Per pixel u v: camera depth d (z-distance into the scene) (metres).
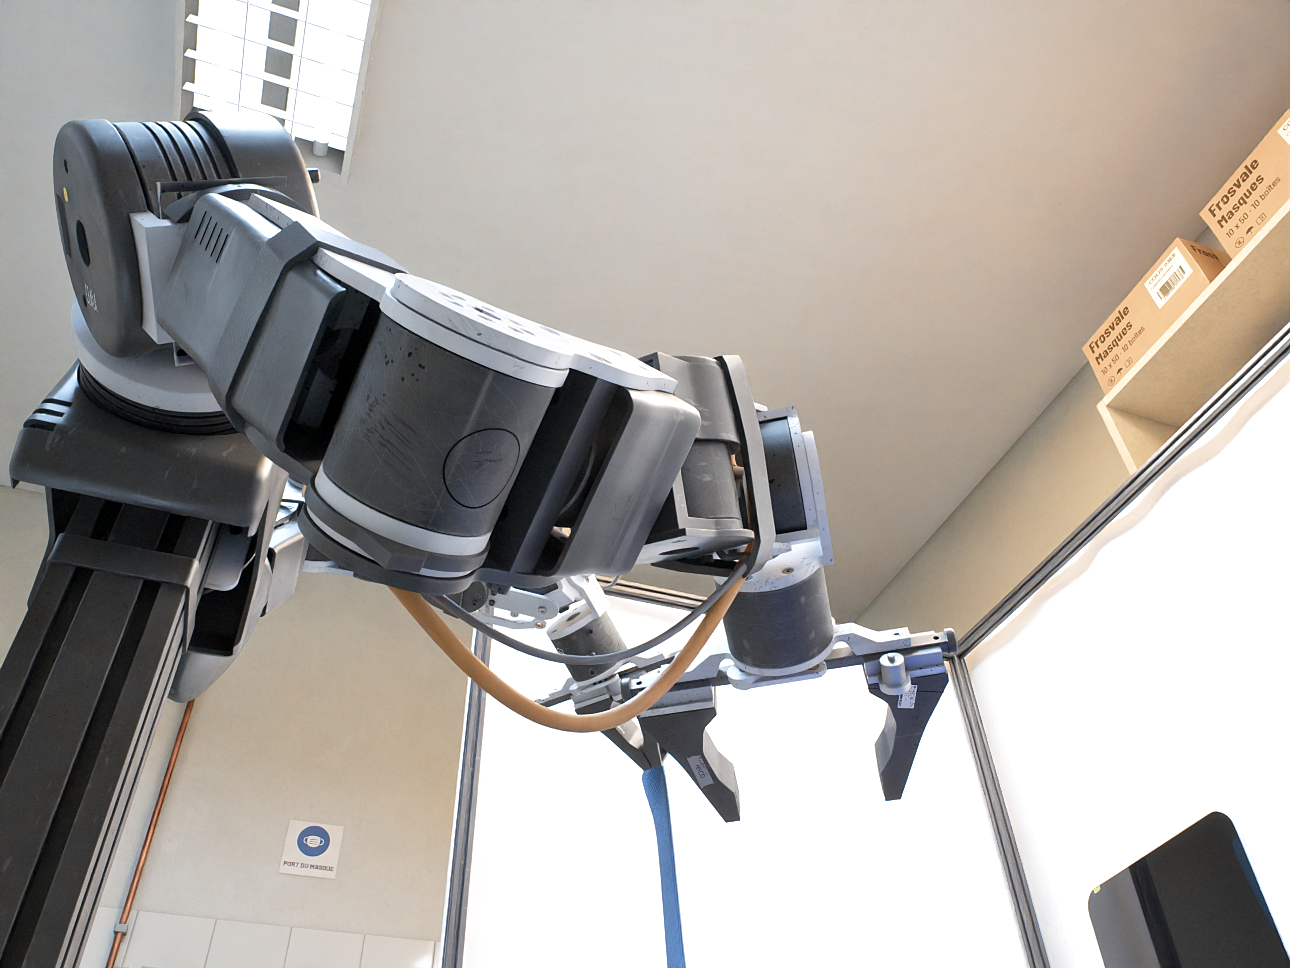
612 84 1.732
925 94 1.760
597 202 1.905
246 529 0.569
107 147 0.387
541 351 0.283
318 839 2.155
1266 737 1.115
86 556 0.455
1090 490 2.137
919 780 1.510
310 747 2.285
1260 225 1.586
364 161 1.825
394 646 2.538
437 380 0.276
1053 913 1.368
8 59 1.658
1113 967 0.761
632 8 1.636
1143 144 1.841
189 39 1.599
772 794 1.386
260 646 2.405
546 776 1.288
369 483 0.284
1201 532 1.269
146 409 0.461
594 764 1.324
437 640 0.344
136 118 1.747
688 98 1.755
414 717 2.429
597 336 2.147
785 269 2.032
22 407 2.246
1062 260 2.032
